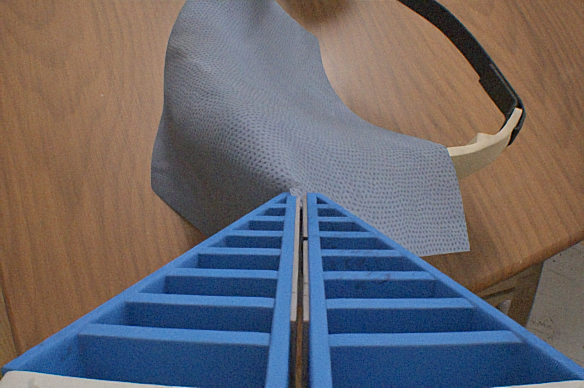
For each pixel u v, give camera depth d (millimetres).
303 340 81
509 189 316
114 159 323
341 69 343
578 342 395
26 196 315
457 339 71
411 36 353
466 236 209
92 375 75
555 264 418
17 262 301
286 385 62
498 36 354
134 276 299
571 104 337
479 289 299
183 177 277
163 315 84
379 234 116
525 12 362
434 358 71
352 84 340
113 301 82
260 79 241
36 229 308
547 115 333
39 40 354
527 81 342
